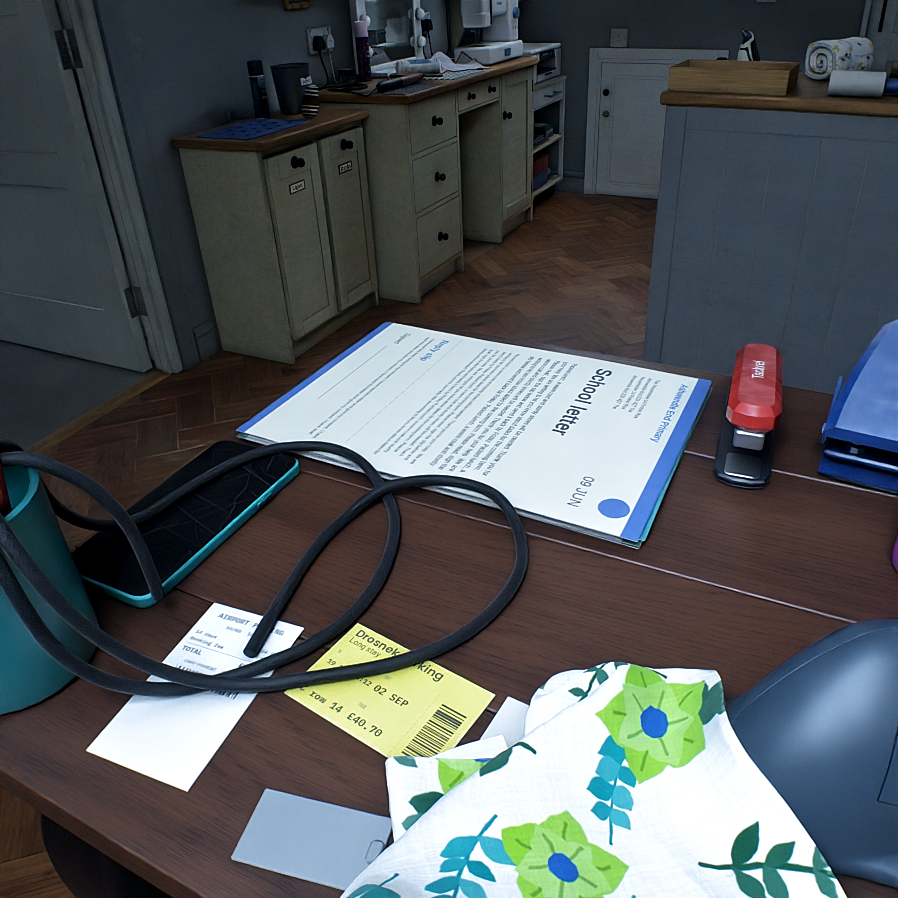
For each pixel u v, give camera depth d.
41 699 0.352
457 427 0.538
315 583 0.419
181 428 2.209
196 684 0.346
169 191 2.318
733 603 0.390
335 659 0.371
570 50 3.854
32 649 0.339
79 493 1.951
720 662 0.358
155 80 2.175
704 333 1.786
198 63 2.302
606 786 0.293
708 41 3.543
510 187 3.491
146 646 0.384
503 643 0.376
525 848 0.262
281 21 2.581
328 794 0.310
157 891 0.470
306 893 0.275
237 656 0.375
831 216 1.530
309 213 2.413
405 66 2.891
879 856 0.262
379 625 0.390
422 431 0.536
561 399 0.563
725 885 0.256
